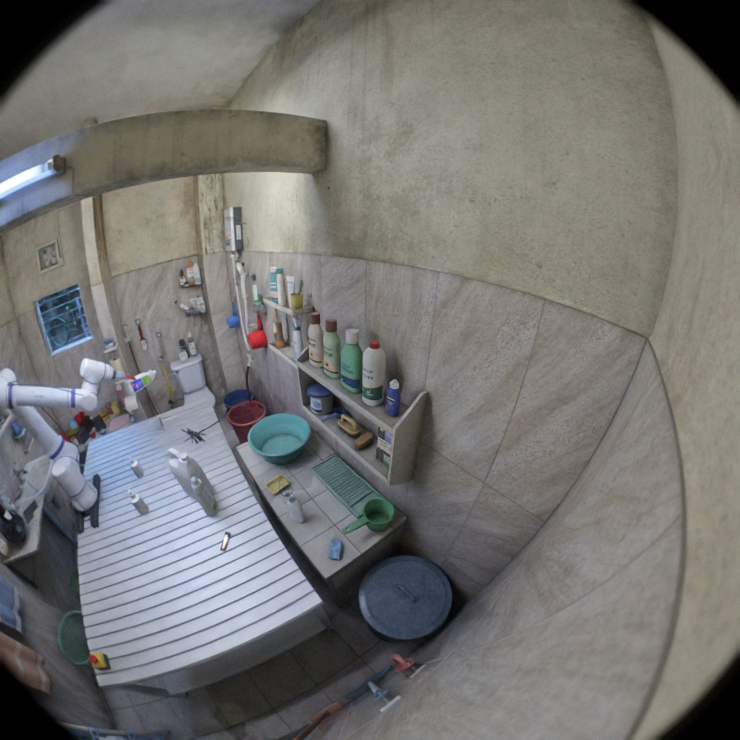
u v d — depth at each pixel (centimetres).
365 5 36.6
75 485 86.2
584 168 33.3
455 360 77.0
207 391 269.0
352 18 43.4
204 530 105.6
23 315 117.8
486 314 64.6
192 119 50.0
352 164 79.3
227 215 169.9
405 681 44.2
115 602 59.8
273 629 72.3
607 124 24.0
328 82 68.4
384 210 77.8
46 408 154.2
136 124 38.9
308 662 101.7
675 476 10.2
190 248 228.1
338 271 104.7
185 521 107.6
